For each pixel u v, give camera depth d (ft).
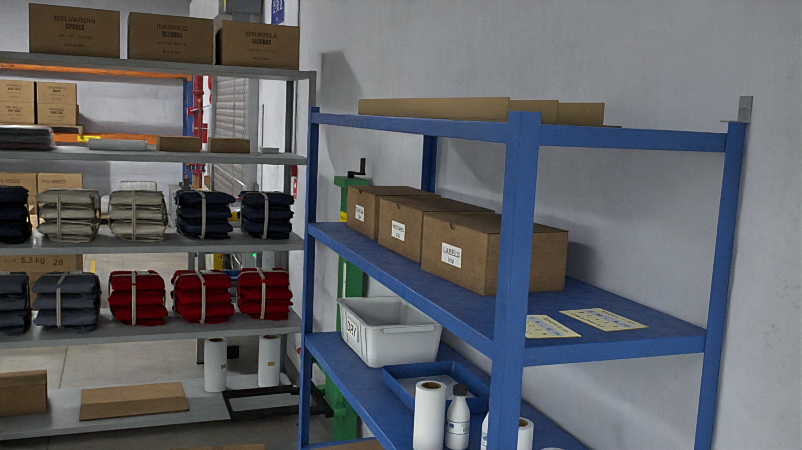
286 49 13.409
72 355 17.539
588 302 5.422
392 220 7.094
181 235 13.998
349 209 8.453
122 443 13.139
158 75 36.228
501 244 4.221
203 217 13.498
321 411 11.237
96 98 38.507
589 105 5.261
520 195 4.095
